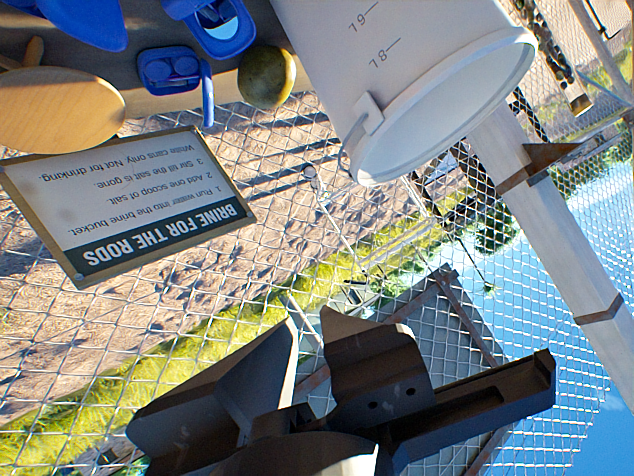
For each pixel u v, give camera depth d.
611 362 1.467
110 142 0.451
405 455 0.106
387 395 0.101
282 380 0.151
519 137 1.356
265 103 0.510
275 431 0.088
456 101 0.540
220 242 3.120
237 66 0.505
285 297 8.067
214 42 0.398
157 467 0.106
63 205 0.408
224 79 0.513
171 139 0.491
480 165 2.634
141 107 0.474
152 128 1.470
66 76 0.316
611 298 1.406
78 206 0.415
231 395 0.113
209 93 0.427
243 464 0.082
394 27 0.324
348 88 0.361
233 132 1.809
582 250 1.384
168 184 0.474
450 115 0.552
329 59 0.364
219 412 0.107
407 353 0.107
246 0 0.422
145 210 0.451
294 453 0.083
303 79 0.617
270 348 0.147
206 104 0.430
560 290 1.463
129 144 0.461
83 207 0.417
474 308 1.202
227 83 0.523
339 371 0.107
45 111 0.334
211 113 0.446
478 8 0.332
